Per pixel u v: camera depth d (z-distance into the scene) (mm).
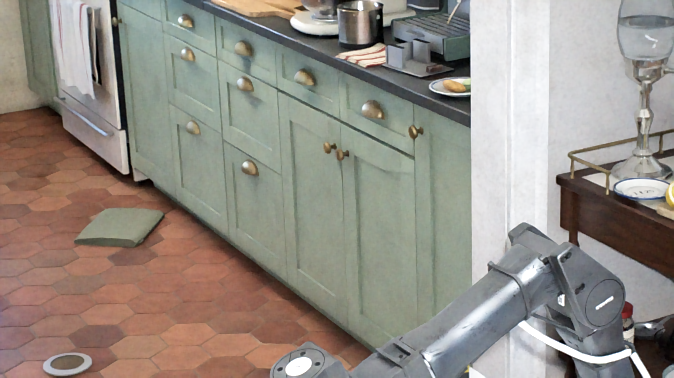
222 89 4592
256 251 4599
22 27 6605
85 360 4173
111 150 5656
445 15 3860
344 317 4103
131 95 5415
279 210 4371
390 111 3642
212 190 4865
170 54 4951
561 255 1487
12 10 6577
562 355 3112
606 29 2965
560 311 1569
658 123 3106
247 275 4757
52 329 4414
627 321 3228
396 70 3604
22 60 6666
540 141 2939
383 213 3783
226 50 4504
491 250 3051
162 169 5279
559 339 3146
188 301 4576
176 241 5073
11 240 5146
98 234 5079
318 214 4145
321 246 4169
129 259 4931
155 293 4646
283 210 4345
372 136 3769
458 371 1476
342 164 3926
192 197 5030
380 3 3876
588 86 2985
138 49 5260
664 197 2803
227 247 5001
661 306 3266
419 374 1459
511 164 2928
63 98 6086
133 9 5202
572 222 2985
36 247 5071
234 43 4453
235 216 4703
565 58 2936
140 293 4651
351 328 4075
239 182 4636
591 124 3017
